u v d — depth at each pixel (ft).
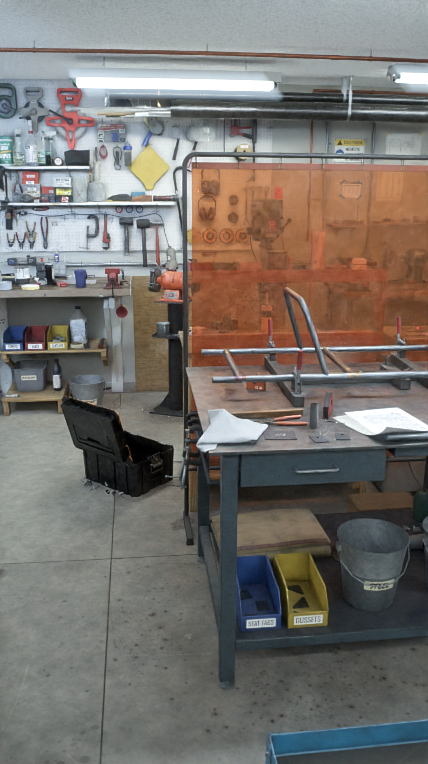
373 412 7.653
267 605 7.943
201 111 14.687
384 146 16.941
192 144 16.338
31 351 16.068
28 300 17.036
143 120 16.054
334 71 14.287
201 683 7.600
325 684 7.588
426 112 15.221
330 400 7.459
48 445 14.429
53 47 11.792
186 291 10.056
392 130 16.849
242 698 7.377
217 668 7.841
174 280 15.589
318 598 7.946
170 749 6.688
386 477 11.938
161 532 10.902
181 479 8.936
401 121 15.314
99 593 9.267
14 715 7.094
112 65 13.688
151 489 12.418
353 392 8.385
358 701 7.331
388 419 7.426
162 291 17.316
